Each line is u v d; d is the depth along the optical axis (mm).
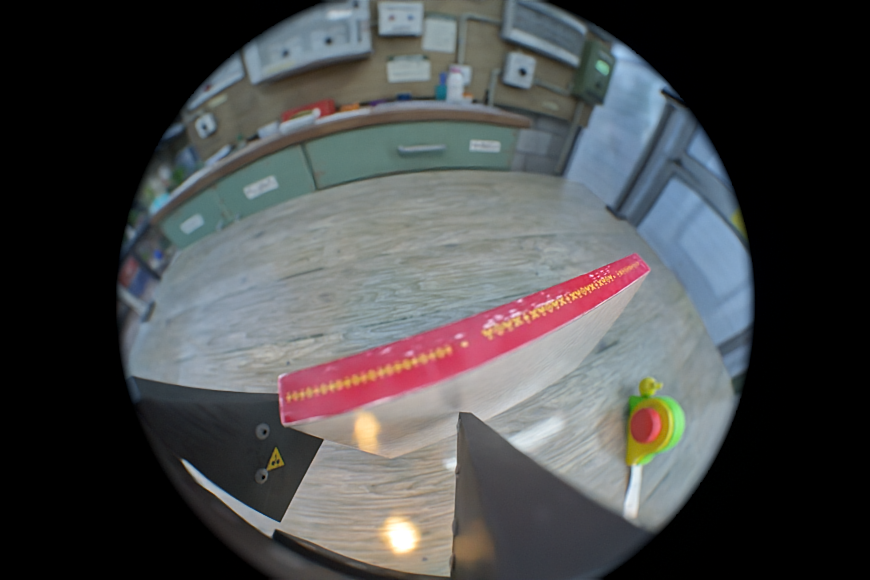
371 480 133
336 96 581
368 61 480
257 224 345
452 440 157
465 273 263
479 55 526
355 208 352
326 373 55
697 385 153
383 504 121
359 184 416
